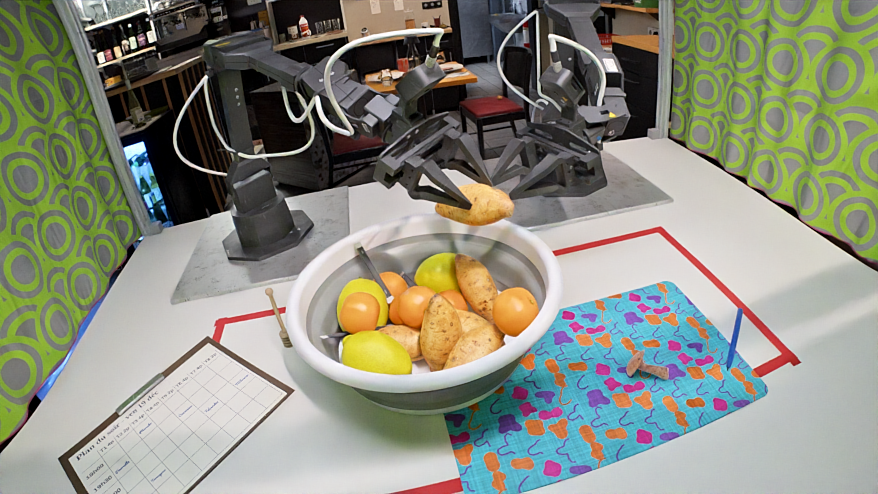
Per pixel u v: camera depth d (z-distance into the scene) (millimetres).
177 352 689
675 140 2390
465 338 547
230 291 823
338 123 3297
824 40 661
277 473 488
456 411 548
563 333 642
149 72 2786
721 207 889
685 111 1175
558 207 942
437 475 475
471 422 531
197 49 3762
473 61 7432
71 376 645
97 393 609
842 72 632
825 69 677
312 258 879
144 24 3913
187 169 2910
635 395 527
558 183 585
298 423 554
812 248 719
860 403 436
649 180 1031
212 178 3093
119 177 996
